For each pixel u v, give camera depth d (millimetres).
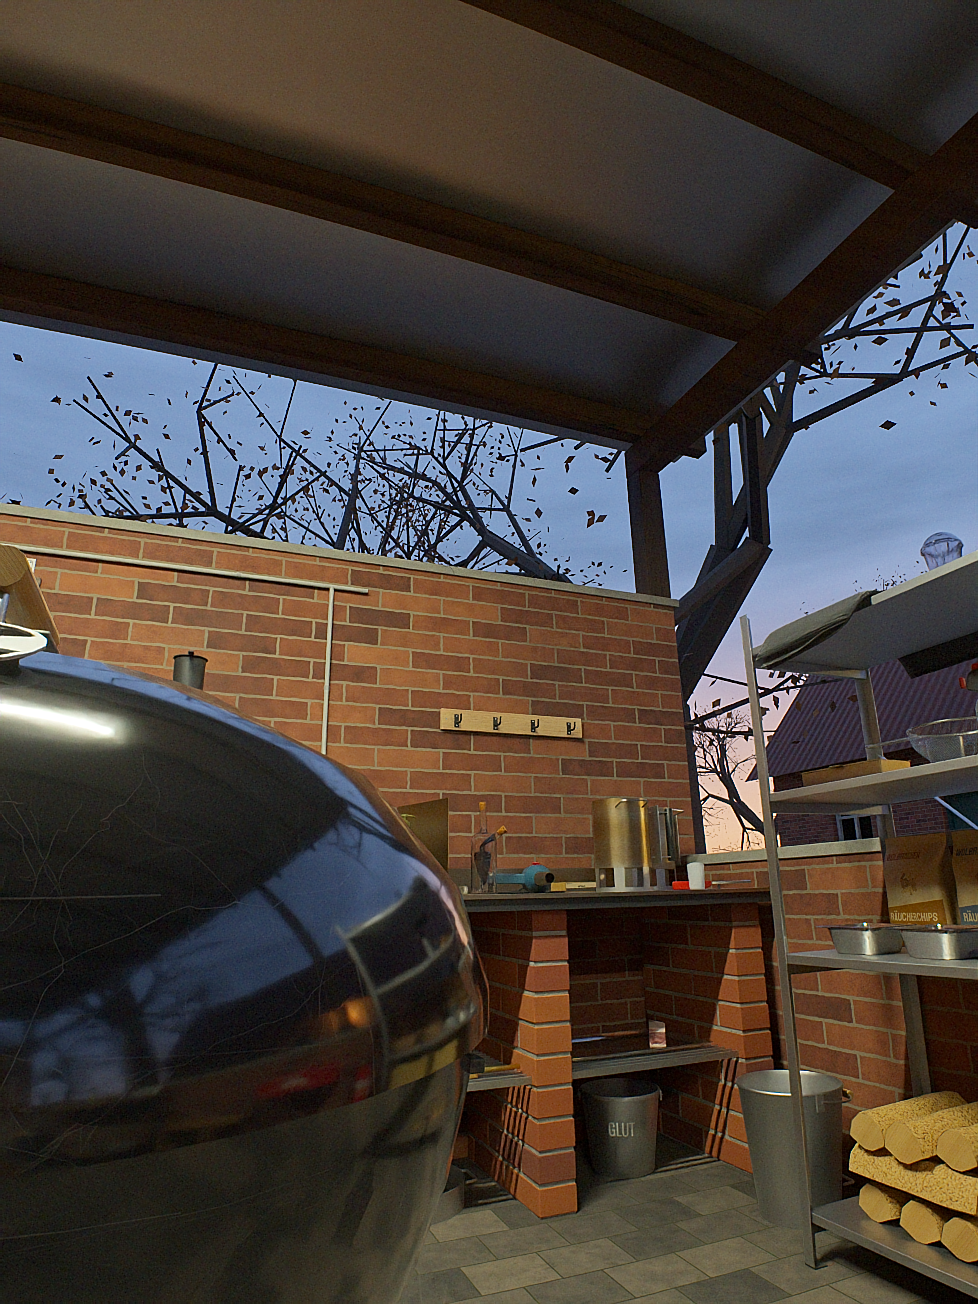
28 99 2085
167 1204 203
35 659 328
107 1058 196
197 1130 205
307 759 350
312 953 258
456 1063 336
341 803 341
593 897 2260
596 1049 2441
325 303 2993
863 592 1736
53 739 256
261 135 2288
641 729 3234
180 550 2723
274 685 2710
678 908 2730
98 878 220
